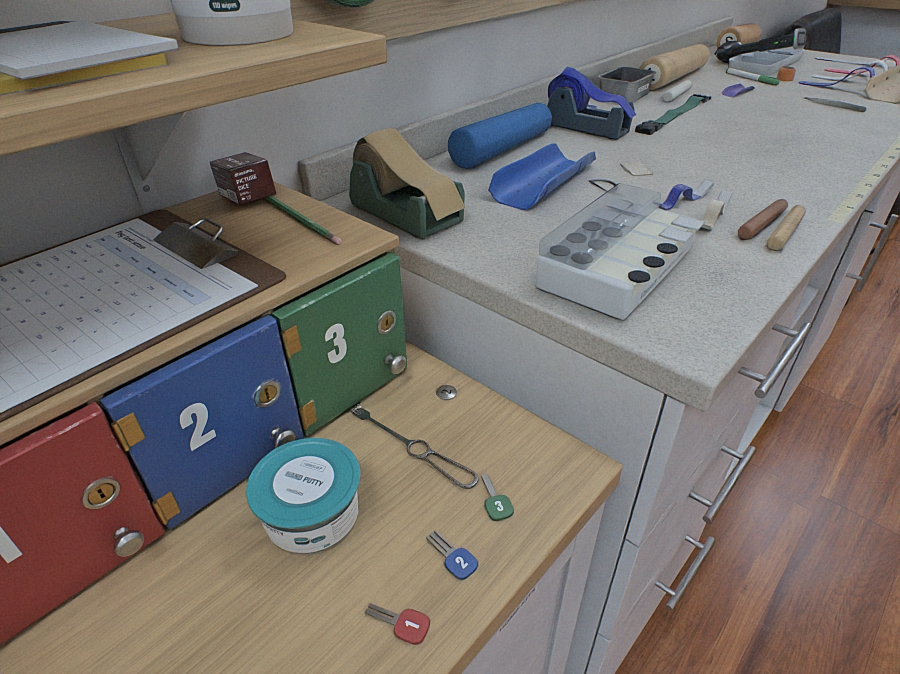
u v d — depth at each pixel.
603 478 0.556
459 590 0.468
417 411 0.631
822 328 1.494
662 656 1.192
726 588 1.307
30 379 0.416
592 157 0.899
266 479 0.495
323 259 0.558
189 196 0.702
